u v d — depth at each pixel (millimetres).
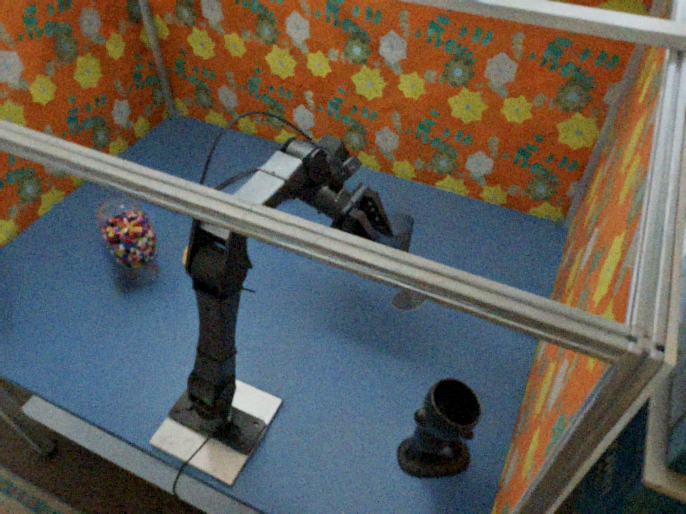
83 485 1743
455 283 364
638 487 1001
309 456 1051
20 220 1471
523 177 1456
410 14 1291
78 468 1780
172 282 1357
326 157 1014
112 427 1094
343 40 1415
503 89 1316
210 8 1531
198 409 1032
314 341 1234
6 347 1226
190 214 437
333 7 1365
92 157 466
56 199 1558
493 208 1542
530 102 1308
